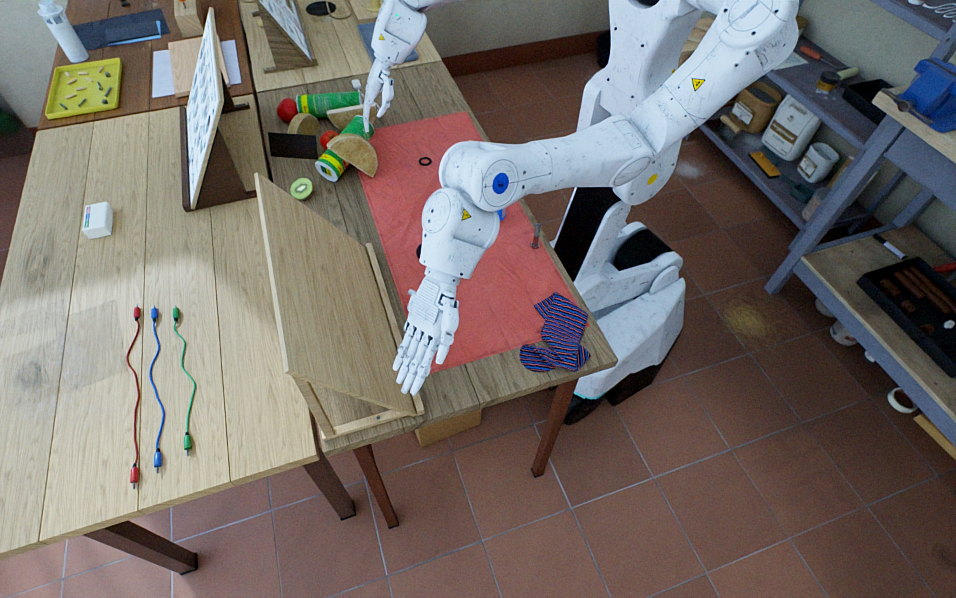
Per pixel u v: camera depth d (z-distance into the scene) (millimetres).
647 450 1769
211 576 1531
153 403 987
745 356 1992
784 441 1792
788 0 712
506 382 1020
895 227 2084
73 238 1236
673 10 865
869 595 1517
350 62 1710
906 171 1547
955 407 1604
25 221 1268
